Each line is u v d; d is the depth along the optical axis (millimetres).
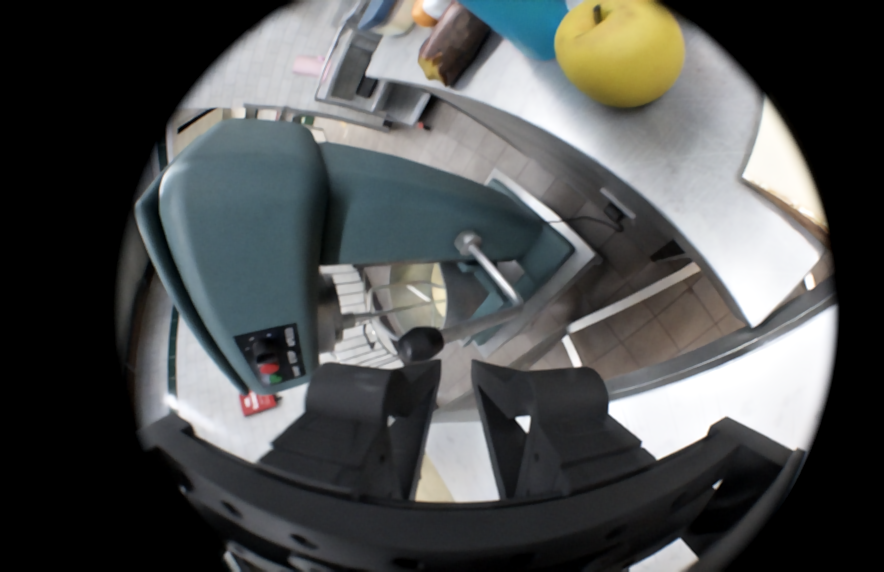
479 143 1176
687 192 97
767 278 68
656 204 114
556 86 130
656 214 125
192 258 102
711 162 78
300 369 353
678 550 92
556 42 74
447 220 352
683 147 88
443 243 397
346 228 246
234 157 96
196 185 74
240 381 275
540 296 719
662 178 106
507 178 704
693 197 95
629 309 849
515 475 60
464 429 278
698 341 651
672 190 104
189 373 832
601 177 267
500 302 546
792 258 52
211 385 932
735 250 82
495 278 380
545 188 992
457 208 347
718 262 93
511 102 162
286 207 148
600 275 913
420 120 1482
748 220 71
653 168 108
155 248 69
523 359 646
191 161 66
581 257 603
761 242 67
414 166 348
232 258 136
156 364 626
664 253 326
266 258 167
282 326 248
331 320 392
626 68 60
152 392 519
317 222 191
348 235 256
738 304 87
